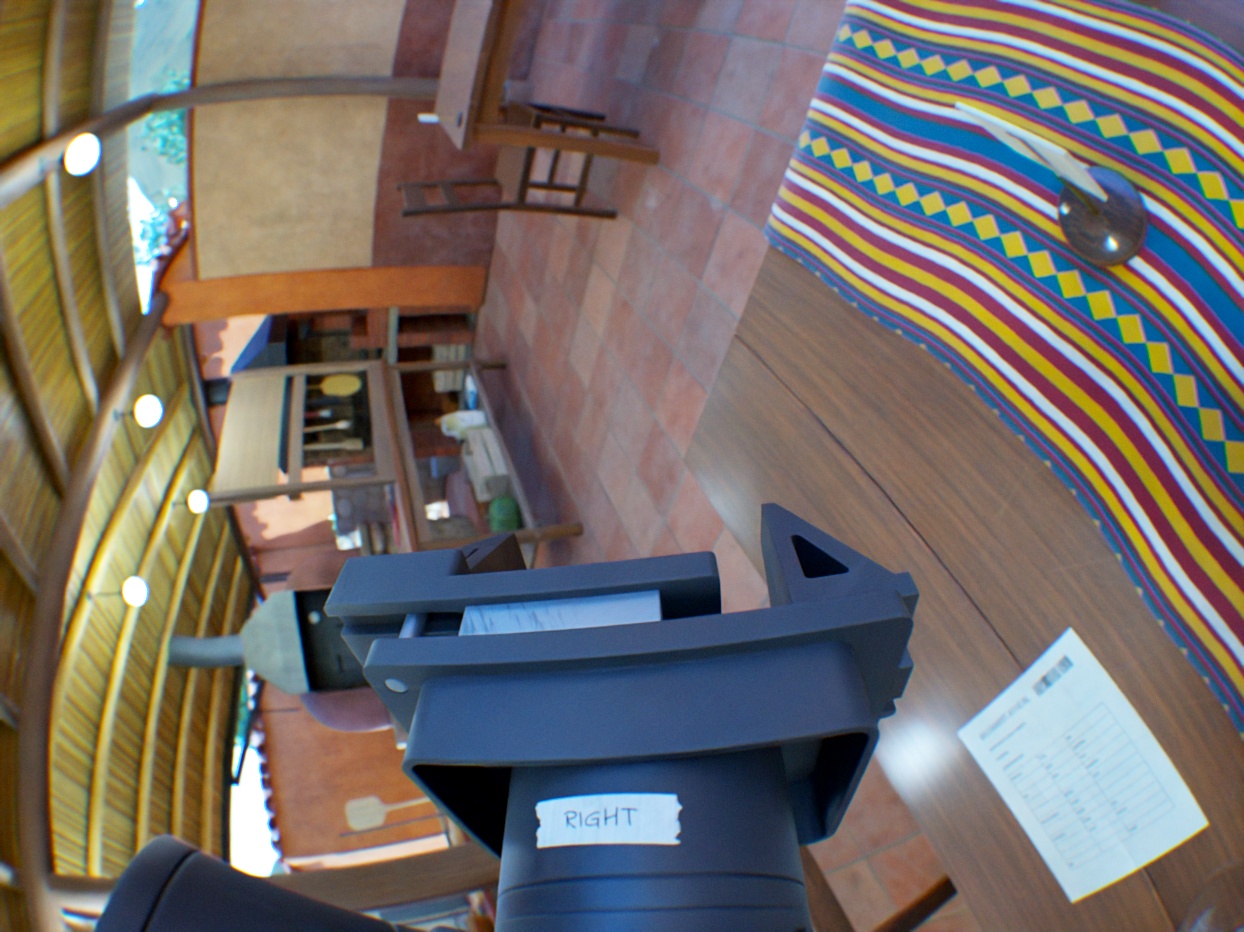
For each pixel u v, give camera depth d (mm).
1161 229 189
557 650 98
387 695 105
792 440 490
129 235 2522
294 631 3675
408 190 2096
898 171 346
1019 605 305
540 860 75
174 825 2747
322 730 5698
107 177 1986
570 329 2818
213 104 2250
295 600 4158
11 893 546
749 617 98
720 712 87
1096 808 234
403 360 5150
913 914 536
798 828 118
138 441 3063
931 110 306
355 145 3027
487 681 98
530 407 3493
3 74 641
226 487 2452
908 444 380
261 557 7133
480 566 136
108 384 2426
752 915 65
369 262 3664
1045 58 216
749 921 64
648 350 2162
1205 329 178
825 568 146
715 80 1577
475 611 112
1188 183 164
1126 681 231
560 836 77
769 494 525
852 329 414
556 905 67
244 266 3208
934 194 324
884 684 105
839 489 446
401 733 4474
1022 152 187
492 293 4100
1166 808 186
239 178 2777
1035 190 256
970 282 314
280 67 2405
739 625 97
